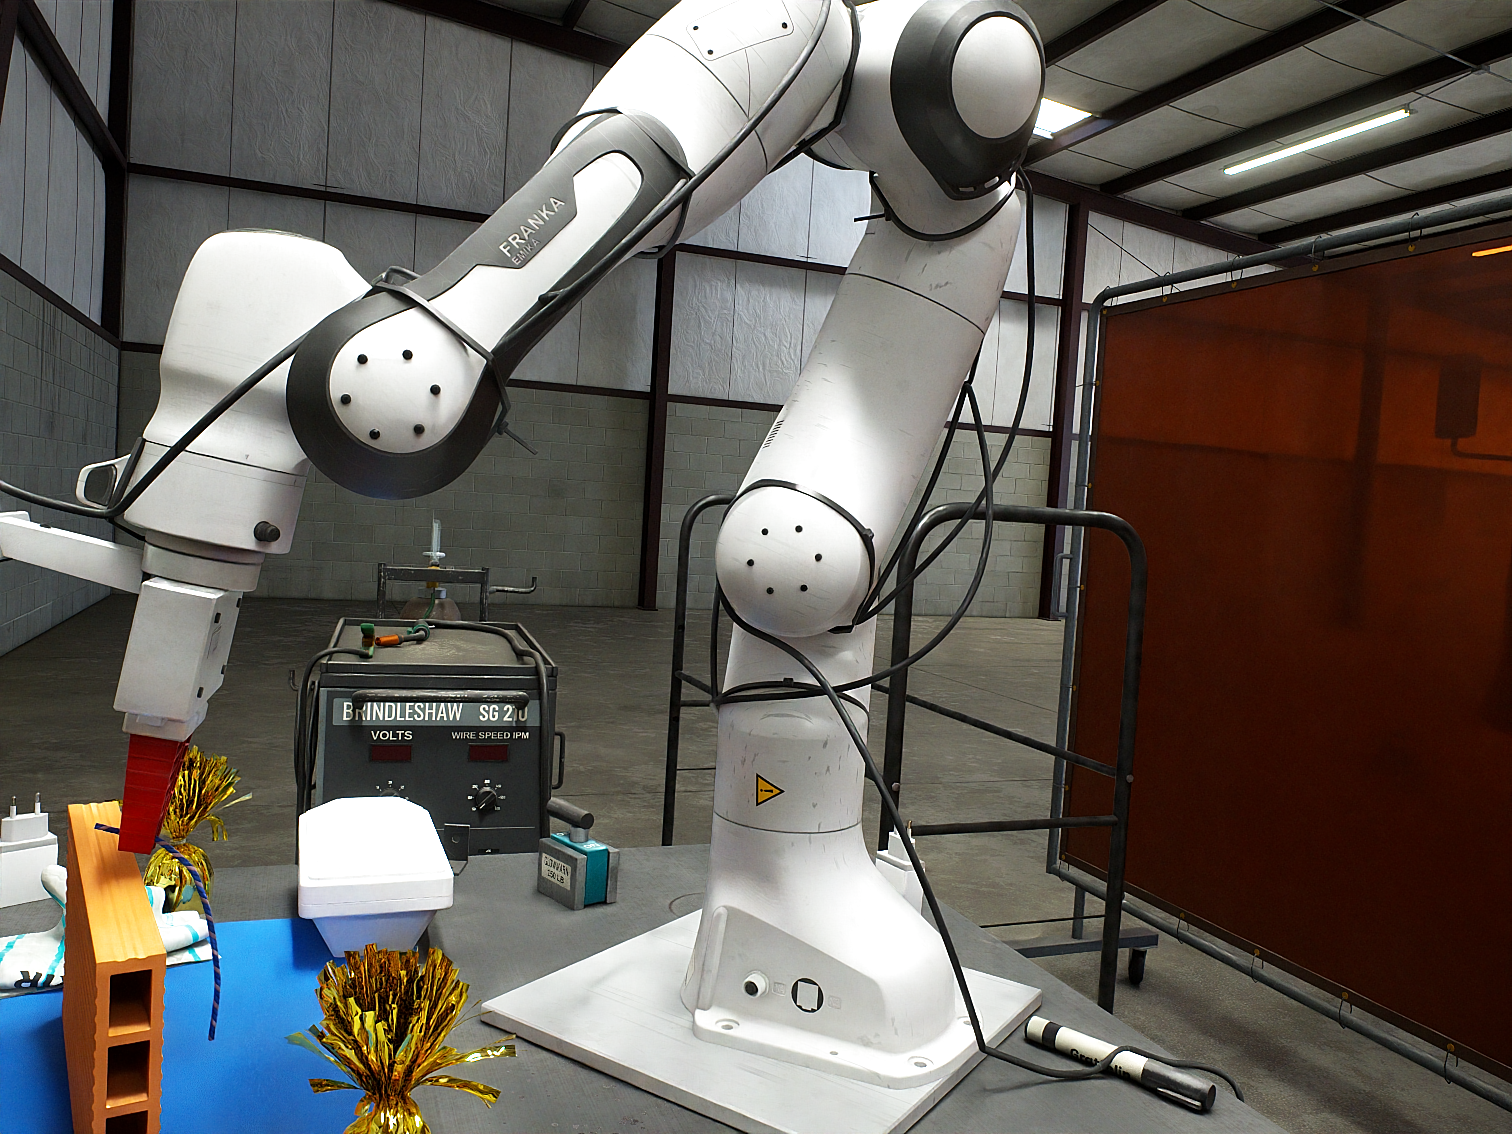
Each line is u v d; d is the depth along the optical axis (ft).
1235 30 35.258
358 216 39.693
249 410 2.050
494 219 1.932
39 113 27.346
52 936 2.951
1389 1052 9.244
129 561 2.097
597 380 43.074
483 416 1.919
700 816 15.023
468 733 7.770
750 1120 2.268
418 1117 1.810
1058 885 13.050
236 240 2.037
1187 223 51.548
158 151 37.382
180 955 2.908
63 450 29.132
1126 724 6.818
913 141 2.320
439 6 39.603
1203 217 50.871
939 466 2.761
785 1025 2.578
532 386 41.649
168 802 2.217
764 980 2.590
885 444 2.541
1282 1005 10.056
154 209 37.427
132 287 37.359
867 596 2.796
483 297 1.905
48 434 27.394
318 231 39.278
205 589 2.056
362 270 39.773
